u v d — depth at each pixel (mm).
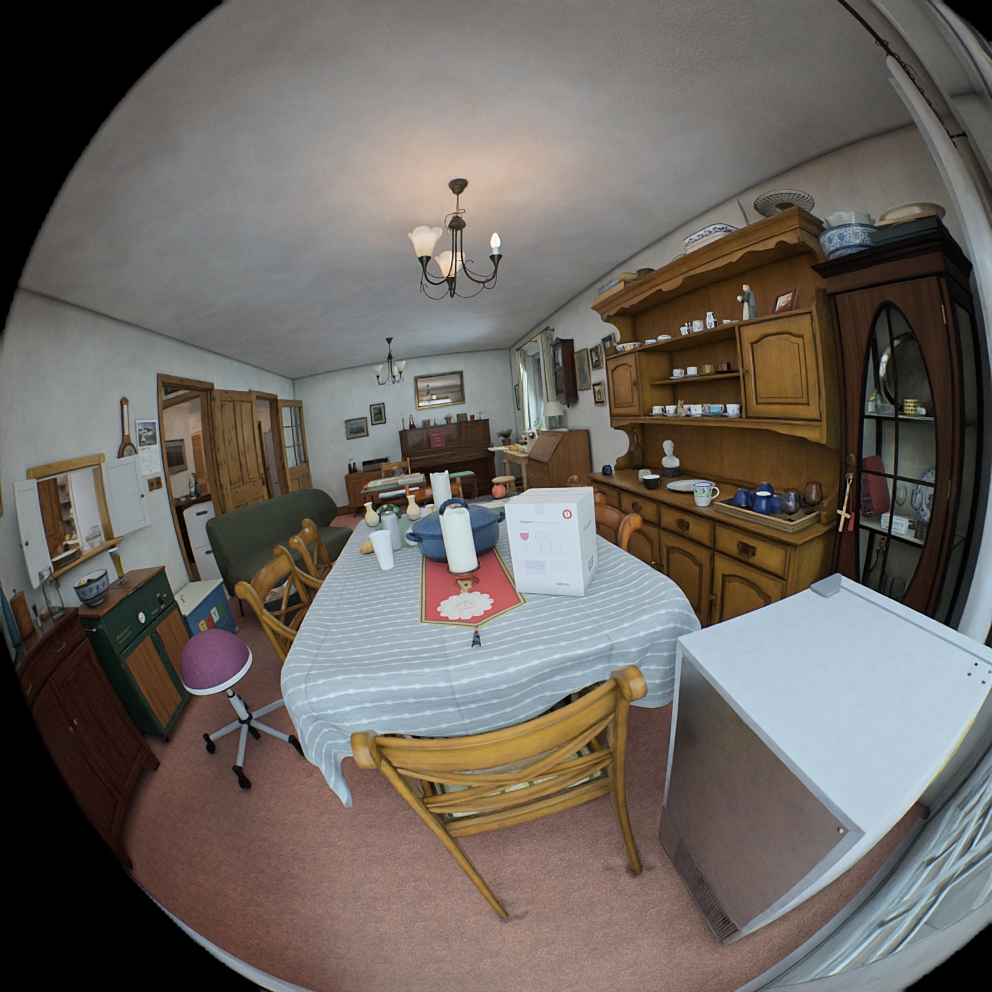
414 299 2876
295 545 1363
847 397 1008
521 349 5334
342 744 593
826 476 1451
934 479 717
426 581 1133
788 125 819
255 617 2099
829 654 481
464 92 697
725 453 2069
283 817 638
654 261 2319
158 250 629
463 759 435
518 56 567
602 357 3287
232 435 2654
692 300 2053
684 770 610
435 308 3284
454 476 5143
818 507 1413
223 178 560
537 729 466
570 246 2278
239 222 880
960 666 318
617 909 529
